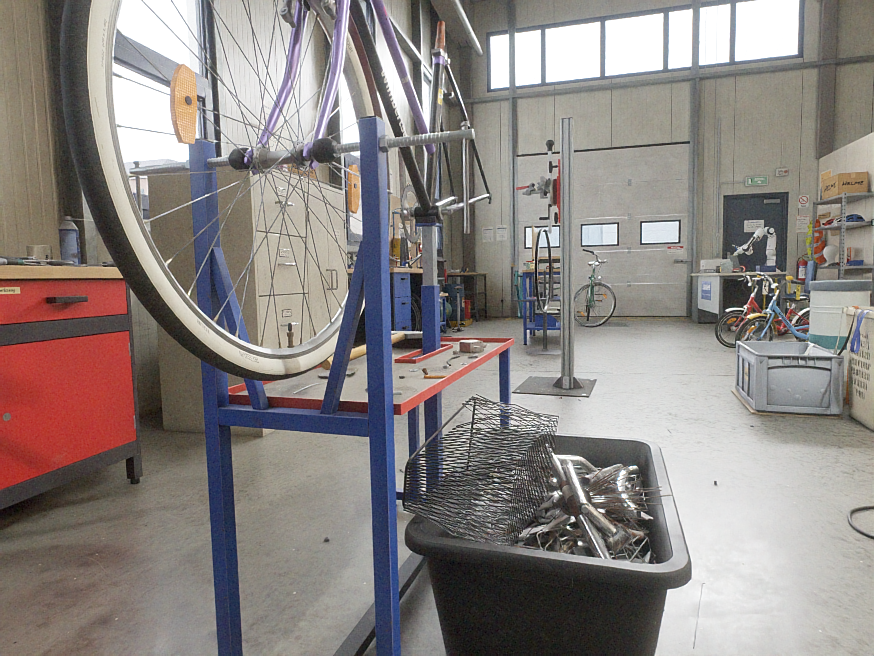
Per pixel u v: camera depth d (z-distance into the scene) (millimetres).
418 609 1266
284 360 826
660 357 4983
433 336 1474
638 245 9659
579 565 871
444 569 980
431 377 1111
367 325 802
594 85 9570
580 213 9866
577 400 3344
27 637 1195
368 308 799
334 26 916
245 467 2264
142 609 1289
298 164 818
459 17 8996
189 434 2779
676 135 9424
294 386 1058
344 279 3636
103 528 1724
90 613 1278
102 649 1151
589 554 976
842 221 7192
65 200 2695
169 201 2733
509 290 10400
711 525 1653
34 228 2546
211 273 891
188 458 2397
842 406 2786
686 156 9337
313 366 898
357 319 826
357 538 1620
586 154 9753
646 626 891
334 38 910
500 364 1667
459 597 984
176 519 1778
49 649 1154
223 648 946
